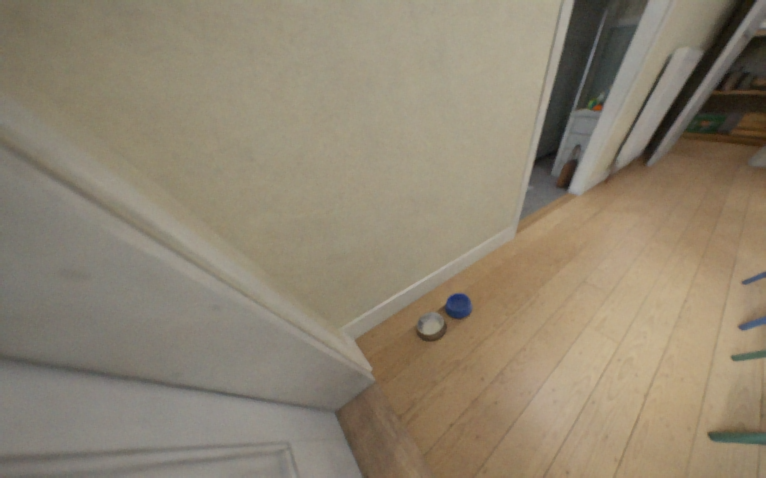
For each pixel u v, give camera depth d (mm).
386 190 491
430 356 681
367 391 604
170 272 193
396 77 377
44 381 170
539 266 988
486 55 466
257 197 344
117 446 180
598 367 642
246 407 324
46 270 150
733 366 634
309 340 369
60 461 153
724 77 2393
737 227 1188
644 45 962
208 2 225
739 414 546
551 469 479
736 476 463
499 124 612
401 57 365
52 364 177
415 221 610
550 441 516
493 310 808
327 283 530
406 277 734
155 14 211
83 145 197
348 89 342
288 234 406
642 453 495
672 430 525
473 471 480
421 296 862
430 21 363
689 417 544
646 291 859
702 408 558
